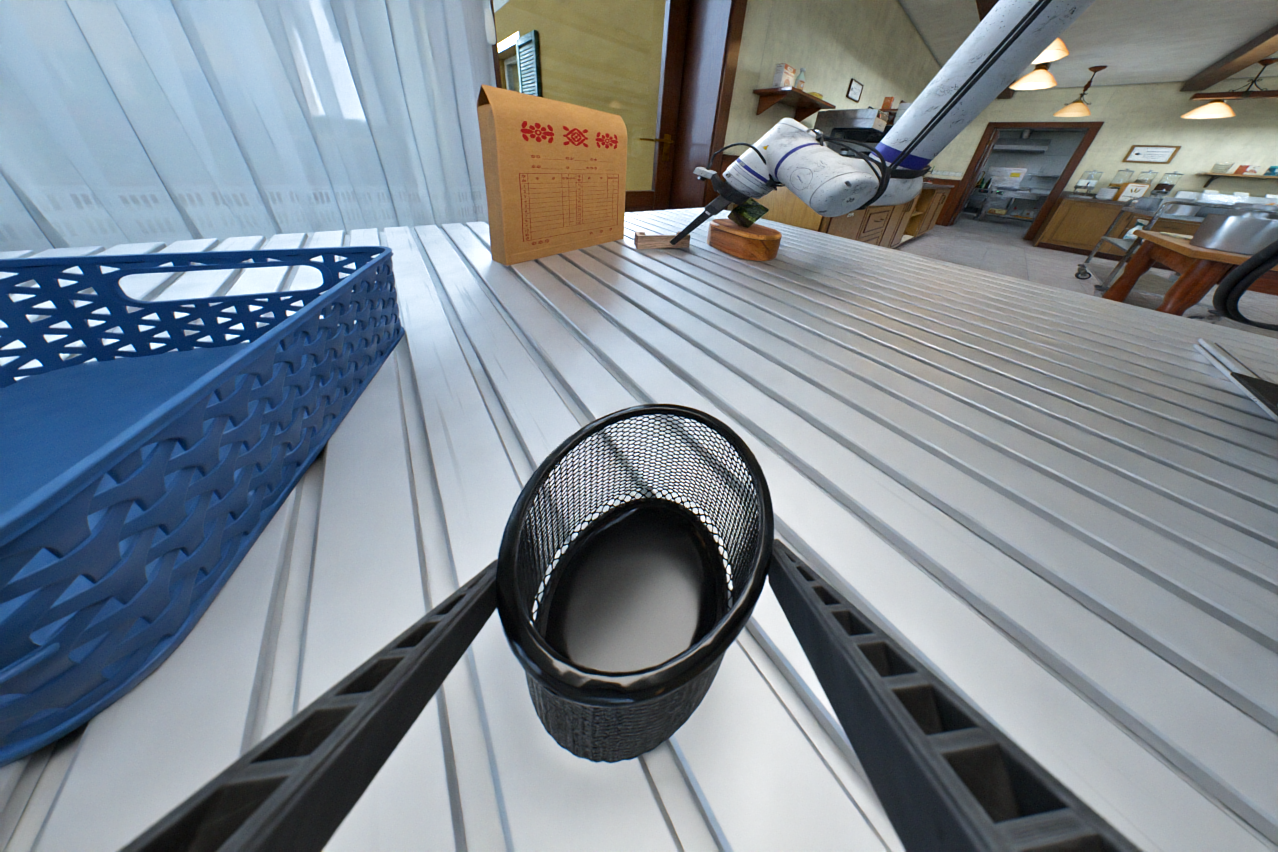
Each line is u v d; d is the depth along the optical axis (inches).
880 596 5.70
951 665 4.97
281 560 5.45
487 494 6.73
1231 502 8.17
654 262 22.03
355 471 6.94
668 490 7.16
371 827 3.43
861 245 33.20
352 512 6.20
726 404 9.90
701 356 12.10
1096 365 14.14
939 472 8.24
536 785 3.74
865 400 10.59
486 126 16.46
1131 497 8.05
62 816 3.34
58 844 3.22
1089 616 5.70
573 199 21.51
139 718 3.92
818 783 3.91
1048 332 16.98
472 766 4.00
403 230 23.80
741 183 21.27
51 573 3.34
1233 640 5.57
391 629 4.80
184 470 4.56
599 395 9.72
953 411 10.47
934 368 12.76
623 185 25.11
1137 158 148.59
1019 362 13.80
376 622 4.85
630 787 3.78
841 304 18.04
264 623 4.74
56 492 3.30
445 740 3.97
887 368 12.82
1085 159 159.76
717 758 4.01
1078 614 5.71
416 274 16.72
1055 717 4.57
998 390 11.80
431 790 3.65
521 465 7.76
